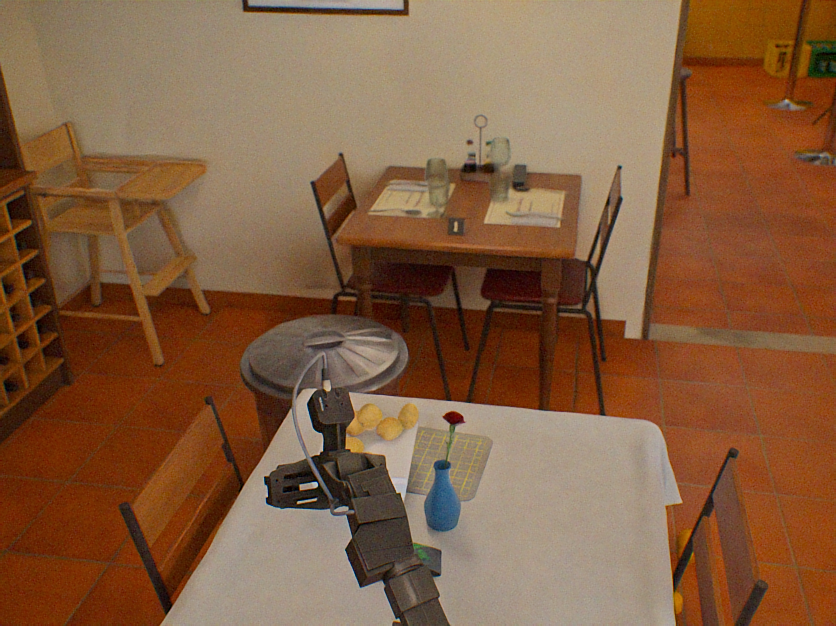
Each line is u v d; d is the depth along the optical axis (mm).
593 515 1657
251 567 1546
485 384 3480
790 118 6992
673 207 5249
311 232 3867
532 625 1422
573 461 1806
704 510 1724
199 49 3588
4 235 3062
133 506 1553
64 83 3766
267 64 3563
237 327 3937
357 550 906
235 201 3868
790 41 8514
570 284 3204
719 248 4684
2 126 3047
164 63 3643
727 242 4756
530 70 3382
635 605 1457
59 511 2834
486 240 2882
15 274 3173
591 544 1588
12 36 3553
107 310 4103
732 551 1506
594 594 1481
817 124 6820
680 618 2406
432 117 3535
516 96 3436
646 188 3505
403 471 1627
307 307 4034
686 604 2450
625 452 1831
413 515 1661
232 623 1435
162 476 1645
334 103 3584
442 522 1602
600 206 3573
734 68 8685
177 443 1713
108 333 3901
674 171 5858
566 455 1824
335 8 3398
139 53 3644
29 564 2625
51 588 2537
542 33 3314
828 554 2625
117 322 3994
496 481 1750
